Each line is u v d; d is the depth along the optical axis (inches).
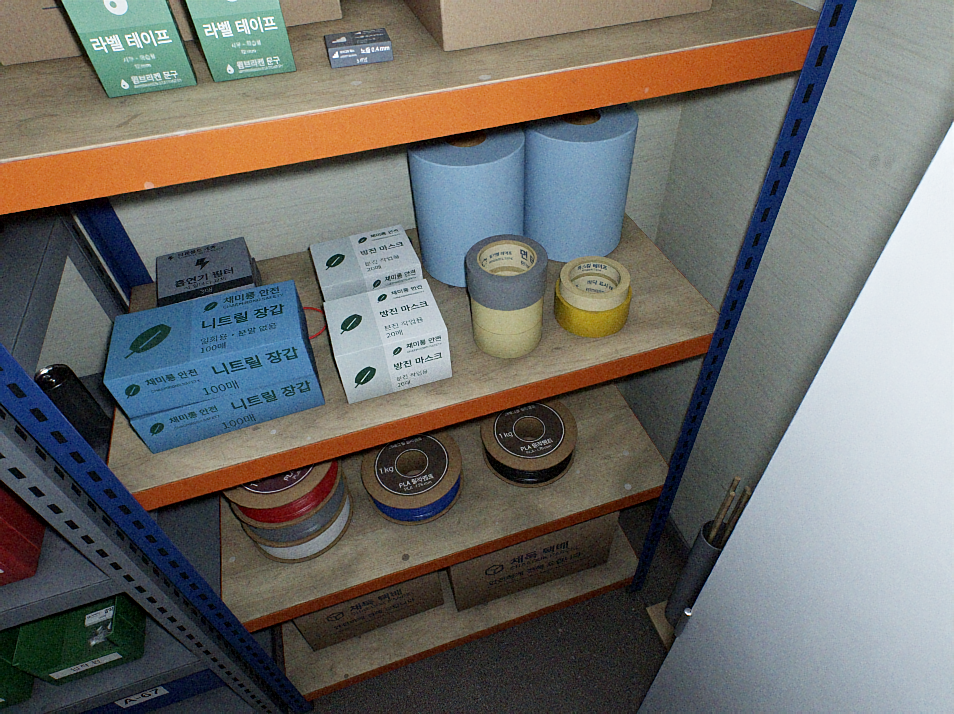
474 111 21.59
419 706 55.54
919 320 10.98
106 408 41.91
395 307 32.53
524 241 33.14
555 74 21.62
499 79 21.21
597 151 35.13
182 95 21.08
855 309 12.28
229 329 29.32
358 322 31.77
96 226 37.37
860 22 29.93
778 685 18.78
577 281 37.14
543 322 36.78
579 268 36.46
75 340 42.35
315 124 20.13
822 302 36.73
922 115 28.12
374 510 46.79
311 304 38.73
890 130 29.80
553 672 57.16
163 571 34.05
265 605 41.88
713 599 21.50
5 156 18.20
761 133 38.11
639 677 56.62
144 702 50.87
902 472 12.19
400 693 56.35
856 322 12.34
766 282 41.08
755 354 44.16
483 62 22.37
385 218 43.58
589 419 52.34
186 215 38.83
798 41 23.95
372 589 43.75
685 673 25.72
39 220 34.39
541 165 36.84
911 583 12.71
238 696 53.11
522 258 33.65
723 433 50.93
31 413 24.17
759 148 38.59
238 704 52.67
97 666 41.64
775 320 41.17
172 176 19.81
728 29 23.87
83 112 20.30
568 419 49.15
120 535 31.99
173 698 52.13
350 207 42.10
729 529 45.97
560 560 56.53
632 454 49.63
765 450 45.93
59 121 19.85
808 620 16.45
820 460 14.39
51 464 27.29
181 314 30.23
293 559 44.02
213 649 41.97
